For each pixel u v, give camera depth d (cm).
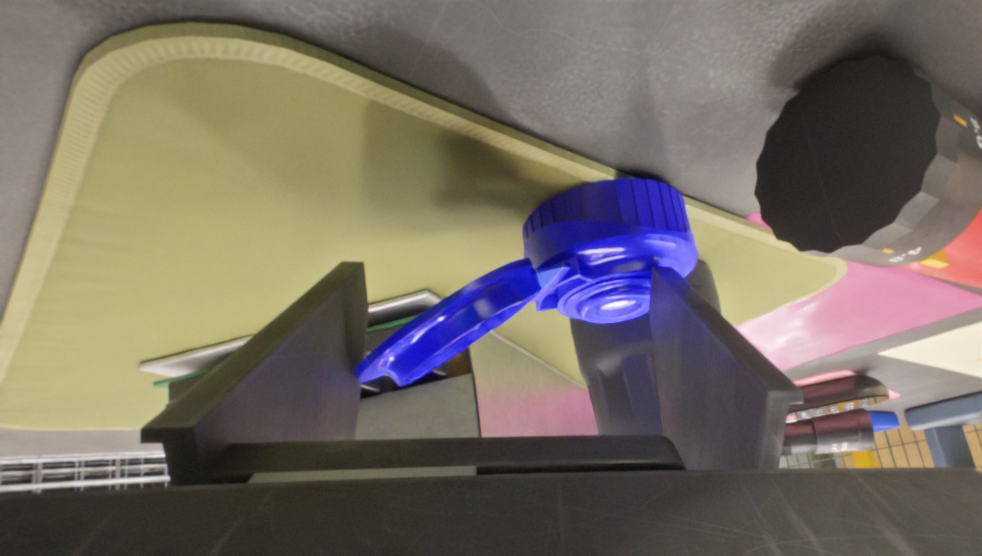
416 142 12.4
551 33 10.8
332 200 13.8
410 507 5.8
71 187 12.4
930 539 5.7
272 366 8.8
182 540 5.4
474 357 20.8
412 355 12.3
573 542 5.4
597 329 18.9
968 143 12.1
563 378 30.0
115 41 9.7
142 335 19.1
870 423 58.5
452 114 11.8
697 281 19.0
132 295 16.7
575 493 6.1
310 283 17.4
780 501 6.2
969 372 51.0
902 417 76.0
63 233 13.8
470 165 13.3
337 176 13.1
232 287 17.0
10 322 17.3
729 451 9.6
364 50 10.5
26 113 11.1
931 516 6.1
